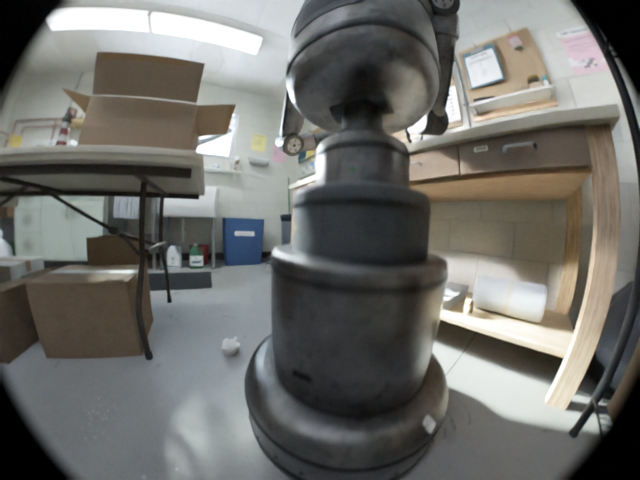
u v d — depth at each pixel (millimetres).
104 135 355
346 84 319
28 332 234
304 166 2800
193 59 1557
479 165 500
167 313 839
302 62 296
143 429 235
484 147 477
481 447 222
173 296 1069
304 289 262
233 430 319
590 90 280
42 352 246
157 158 429
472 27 695
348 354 238
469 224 979
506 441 207
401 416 232
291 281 279
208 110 569
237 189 2513
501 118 738
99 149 322
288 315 287
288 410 254
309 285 255
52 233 894
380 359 234
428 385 295
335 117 418
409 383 254
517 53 527
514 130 376
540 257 627
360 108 352
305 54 283
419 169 704
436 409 241
